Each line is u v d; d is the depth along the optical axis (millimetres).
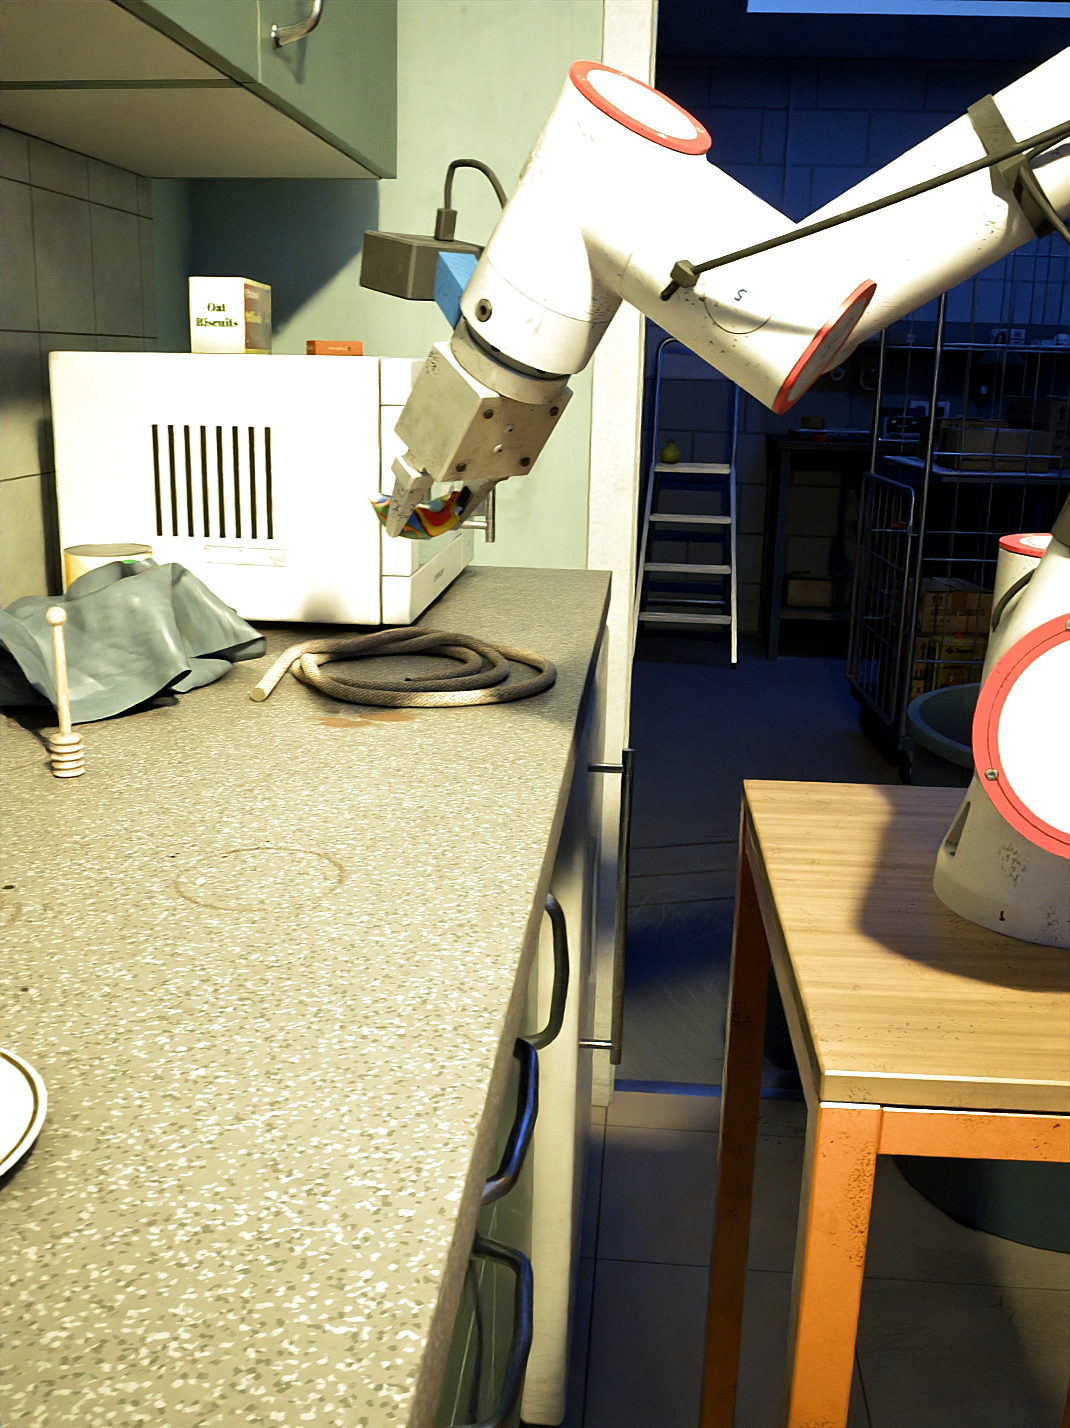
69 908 655
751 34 5100
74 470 1293
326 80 1302
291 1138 467
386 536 1283
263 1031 541
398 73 1805
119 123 1289
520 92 1797
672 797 3737
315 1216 424
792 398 677
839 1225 608
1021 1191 1815
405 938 632
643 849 3330
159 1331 371
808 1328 624
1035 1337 1658
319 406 1256
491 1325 976
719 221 634
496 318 699
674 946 2777
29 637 984
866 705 4212
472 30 1782
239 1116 479
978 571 5938
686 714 4630
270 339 1469
